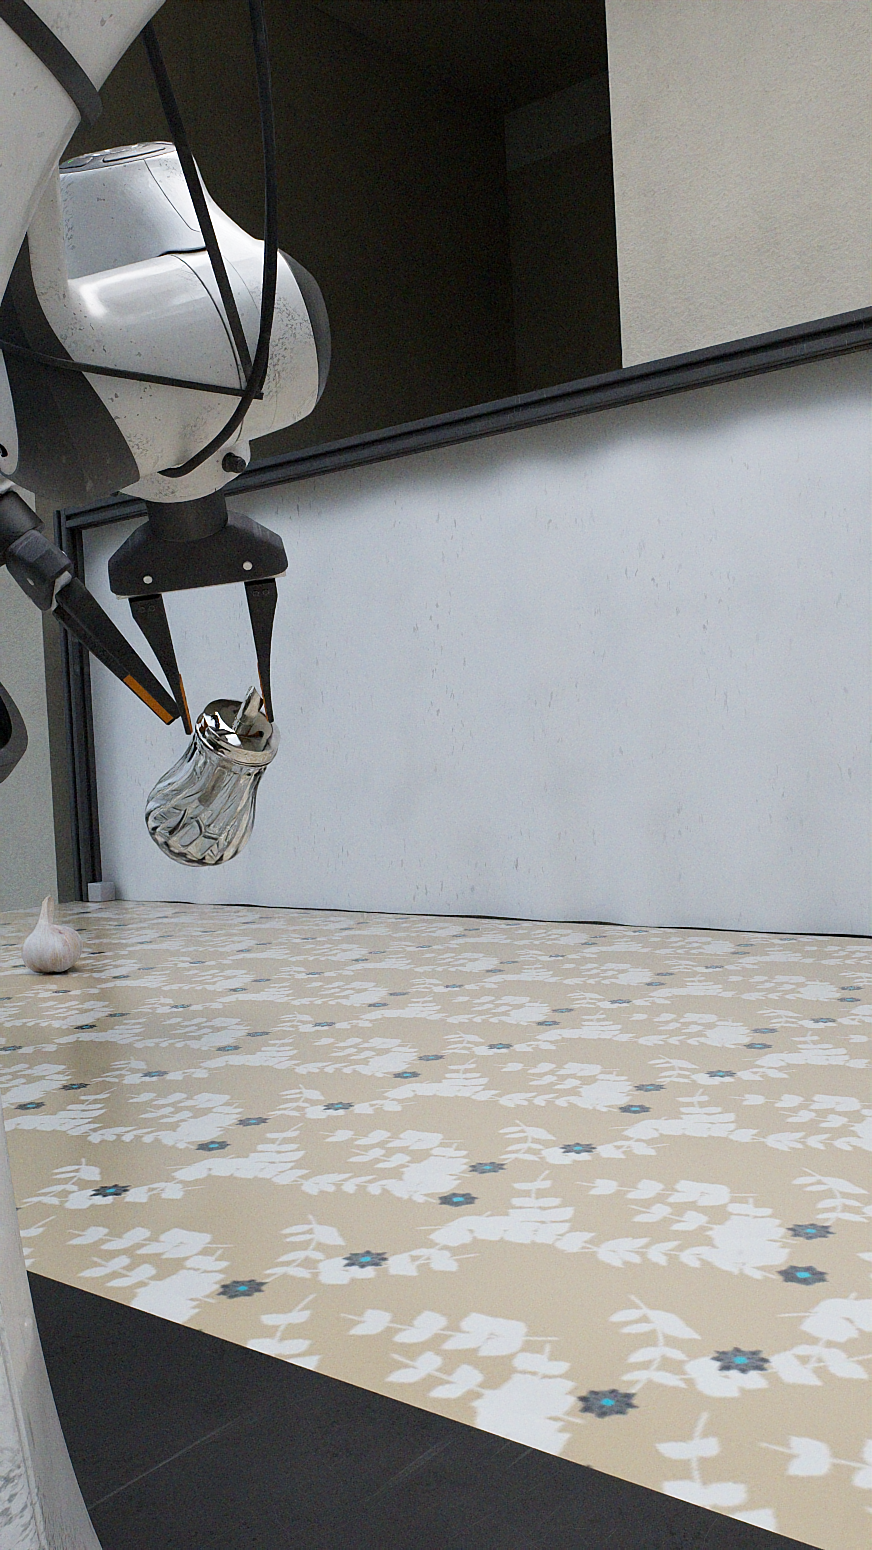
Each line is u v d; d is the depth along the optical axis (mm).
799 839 1269
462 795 1530
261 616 845
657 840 1360
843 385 1221
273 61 2600
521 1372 415
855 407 1216
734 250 1342
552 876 1445
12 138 200
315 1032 934
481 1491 269
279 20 2616
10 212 210
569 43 2890
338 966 1216
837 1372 404
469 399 3069
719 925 1326
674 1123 672
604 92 3022
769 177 1314
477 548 1495
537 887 1458
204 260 621
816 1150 617
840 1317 442
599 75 3028
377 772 1598
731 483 1296
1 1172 217
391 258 2864
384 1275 497
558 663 1431
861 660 1225
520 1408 392
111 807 1921
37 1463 195
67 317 574
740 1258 496
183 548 799
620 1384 404
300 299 630
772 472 1266
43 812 2181
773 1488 344
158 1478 280
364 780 1613
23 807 2218
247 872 1761
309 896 1683
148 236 643
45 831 2180
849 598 1229
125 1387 322
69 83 201
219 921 1594
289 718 1684
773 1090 724
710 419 1308
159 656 852
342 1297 479
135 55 2334
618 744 1385
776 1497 340
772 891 1287
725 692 1311
